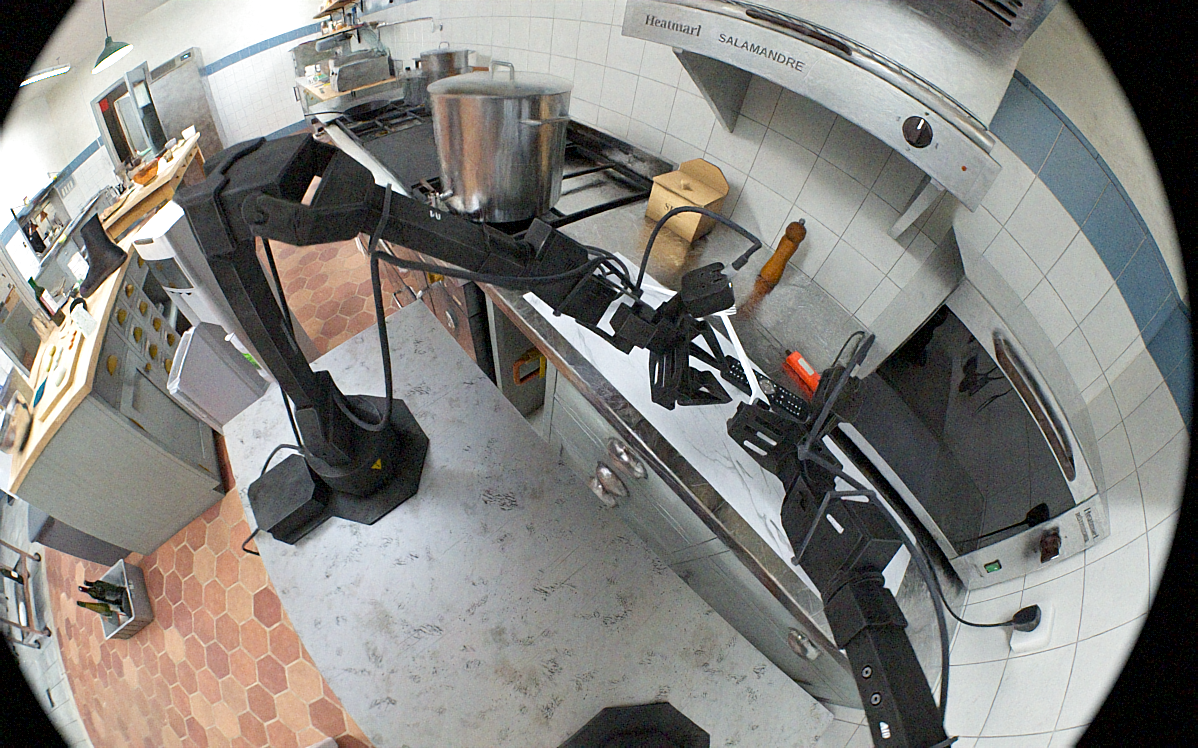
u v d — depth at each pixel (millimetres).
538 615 393
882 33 293
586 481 921
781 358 636
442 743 277
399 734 274
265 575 969
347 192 174
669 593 420
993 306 243
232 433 459
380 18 1664
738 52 329
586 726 307
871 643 114
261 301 217
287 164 142
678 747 278
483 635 370
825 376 307
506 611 391
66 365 364
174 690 496
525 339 985
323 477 390
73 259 484
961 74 219
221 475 1141
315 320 1688
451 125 589
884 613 128
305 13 2357
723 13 307
